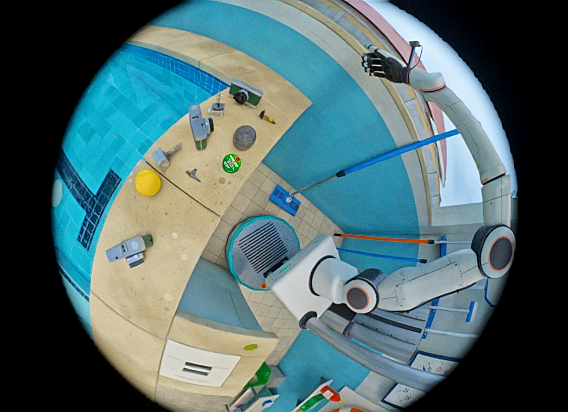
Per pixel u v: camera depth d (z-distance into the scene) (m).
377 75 0.230
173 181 0.252
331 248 0.475
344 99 0.464
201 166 0.290
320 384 0.546
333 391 0.413
